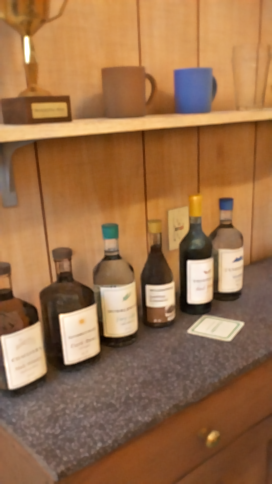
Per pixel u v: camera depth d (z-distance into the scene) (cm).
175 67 106.5
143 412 75.3
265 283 126.1
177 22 103.8
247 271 135.6
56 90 89.3
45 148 90.7
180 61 107.0
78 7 88.0
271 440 106.4
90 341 87.4
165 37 102.7
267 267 138.1
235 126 124.4
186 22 105.4
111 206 104.4
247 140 129.0
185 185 117.7
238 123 124.9
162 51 103.1
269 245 148.4
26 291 95.7
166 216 116.1
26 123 71.4
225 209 109.8
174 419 80.6
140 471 78.1
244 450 99.1
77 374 86.9
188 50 107.7
